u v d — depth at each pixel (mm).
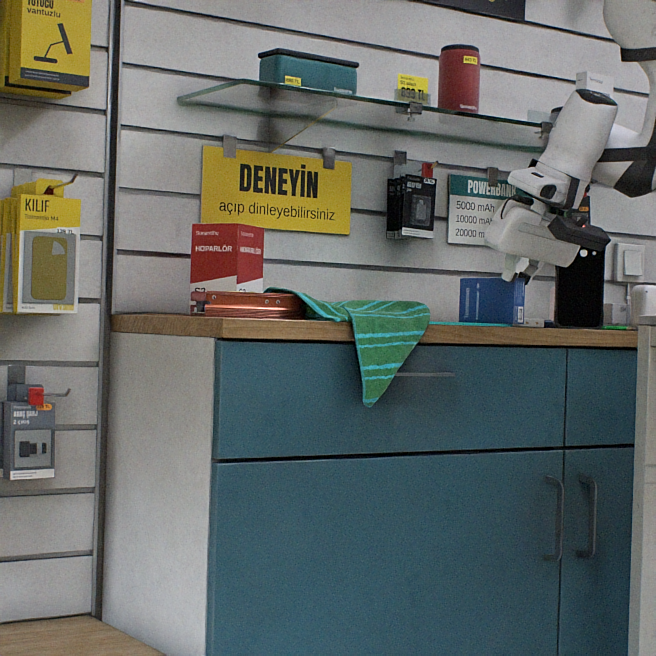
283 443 1807
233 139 2154
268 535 1797
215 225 2007
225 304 1856
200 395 1792
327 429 1848
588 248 2207
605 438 2160
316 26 2249
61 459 2004
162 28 2085
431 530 1957
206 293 1844
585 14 2608
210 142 2138
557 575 2105
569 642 2123
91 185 2022
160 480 1890
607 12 1975
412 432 1933
